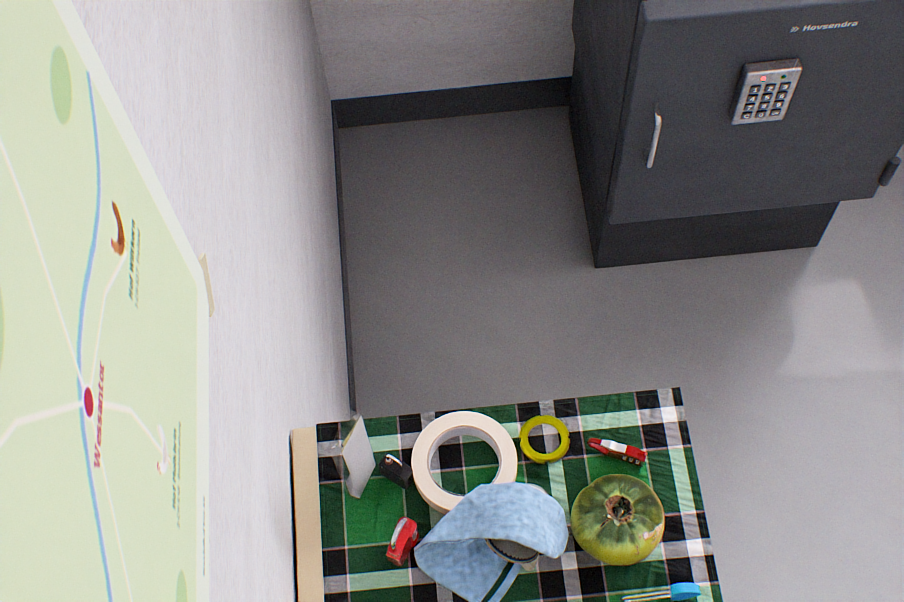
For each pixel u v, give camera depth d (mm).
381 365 2298
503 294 2358
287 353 1367
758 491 2153
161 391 729
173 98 871
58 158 571
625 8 1698
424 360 2300
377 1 2209
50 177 555
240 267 1096
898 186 2435
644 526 1170
